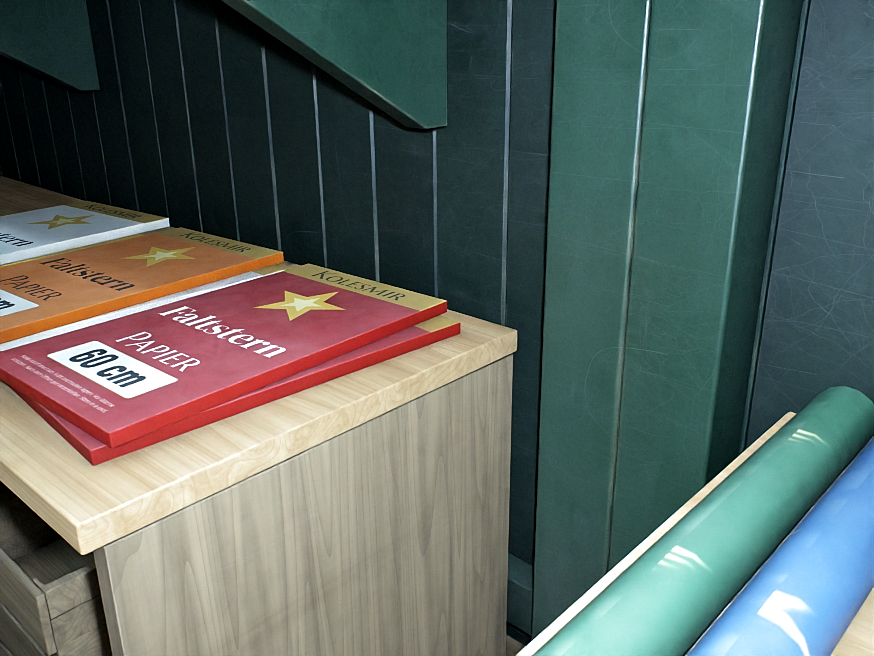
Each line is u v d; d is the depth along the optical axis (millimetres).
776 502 417
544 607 792
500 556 826
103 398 568
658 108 572
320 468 602
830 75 553
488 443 761
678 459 639
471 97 769
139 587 508
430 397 680
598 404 679
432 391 681
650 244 605
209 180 1126
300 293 784
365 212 919
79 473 520
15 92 1499
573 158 631
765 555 402
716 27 530
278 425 578
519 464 859
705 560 369
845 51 543
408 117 713
